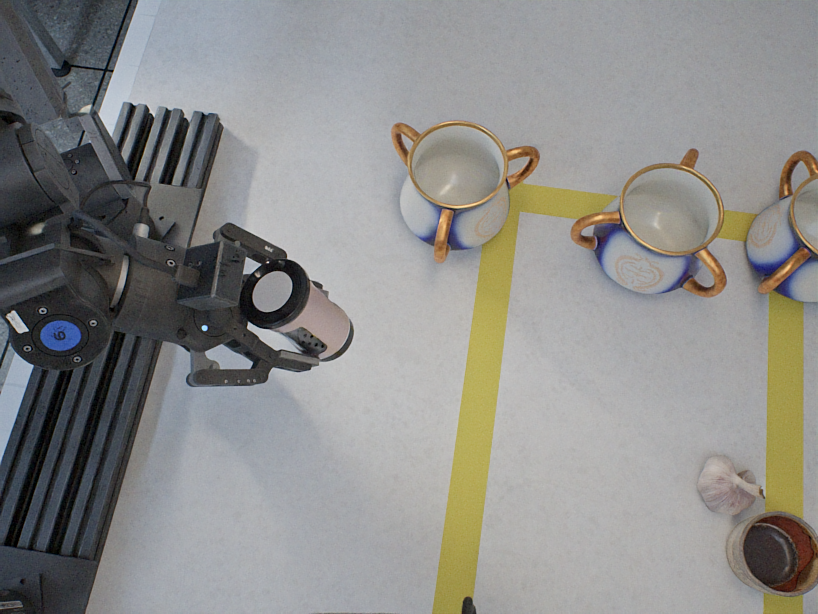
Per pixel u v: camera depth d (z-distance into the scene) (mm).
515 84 944
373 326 841
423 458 791
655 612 739
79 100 1951
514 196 891
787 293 808
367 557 759
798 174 896
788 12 974
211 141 892
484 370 822
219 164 912
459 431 800
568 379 817
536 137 918
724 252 864
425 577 752
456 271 861
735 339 830
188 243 839
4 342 1736
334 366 826
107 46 2006
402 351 831
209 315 591
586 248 868
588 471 785
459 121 794
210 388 820
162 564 760
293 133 924
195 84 950
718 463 751
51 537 744
